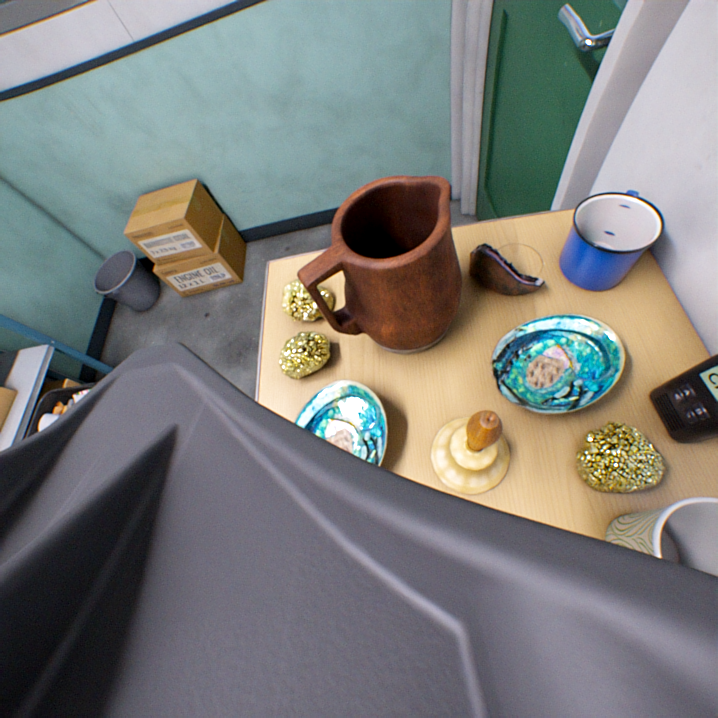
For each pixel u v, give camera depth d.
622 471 0.298
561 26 0.618
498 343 0.379
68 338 1.710
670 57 0.357
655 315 0.379
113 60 1.111
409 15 1.036
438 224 0.287
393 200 0.343
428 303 0.338
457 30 1.075
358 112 1.317
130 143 1.375
